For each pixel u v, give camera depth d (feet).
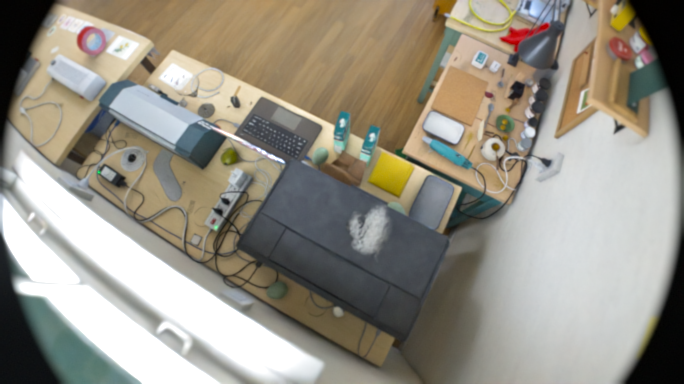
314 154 3.818
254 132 4.044
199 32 7.802
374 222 3.101
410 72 7.439
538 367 2.044
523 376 2.145
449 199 3.762
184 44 7.682
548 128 3.972
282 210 3.131
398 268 2.970
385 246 3.032
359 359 3.261
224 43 7.678
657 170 1.744
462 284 4.343
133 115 3.604
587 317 1.841
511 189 3.921
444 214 3.771
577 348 1.781
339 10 8.034
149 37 7.778
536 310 2.437
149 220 3.688
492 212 4.605
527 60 3.371
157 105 3.672
